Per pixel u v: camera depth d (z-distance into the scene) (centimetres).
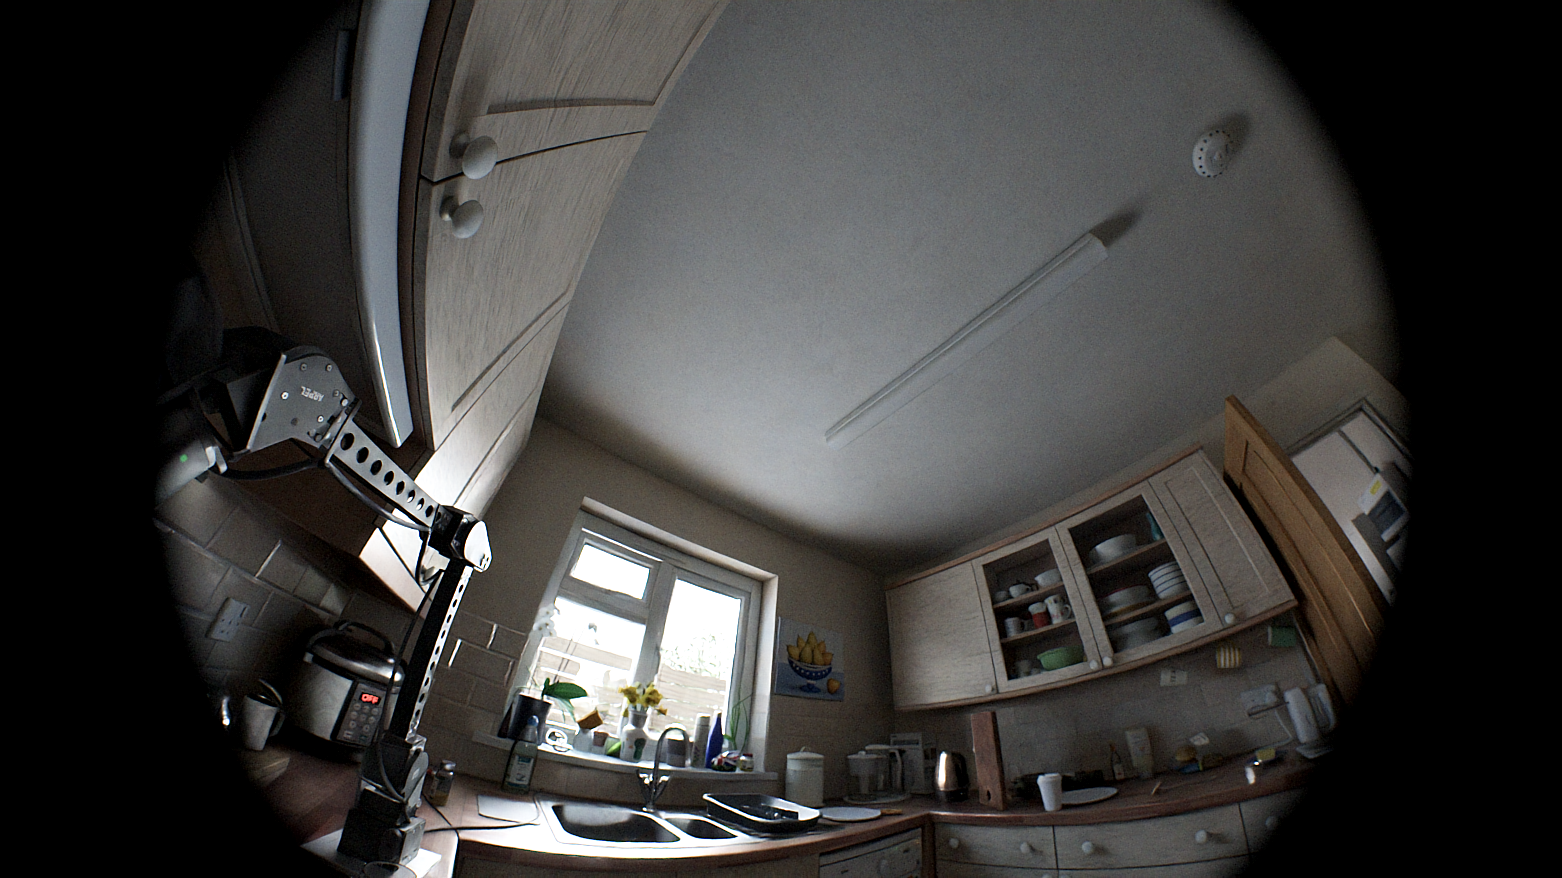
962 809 107.2
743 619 194.7
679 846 67.1
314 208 16.9
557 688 113.5
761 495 196.8
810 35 60.3
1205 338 101.2
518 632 110.3
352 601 76.5
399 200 21.6
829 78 67.5
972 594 177.7
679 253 103.7
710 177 87.0
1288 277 73.2
